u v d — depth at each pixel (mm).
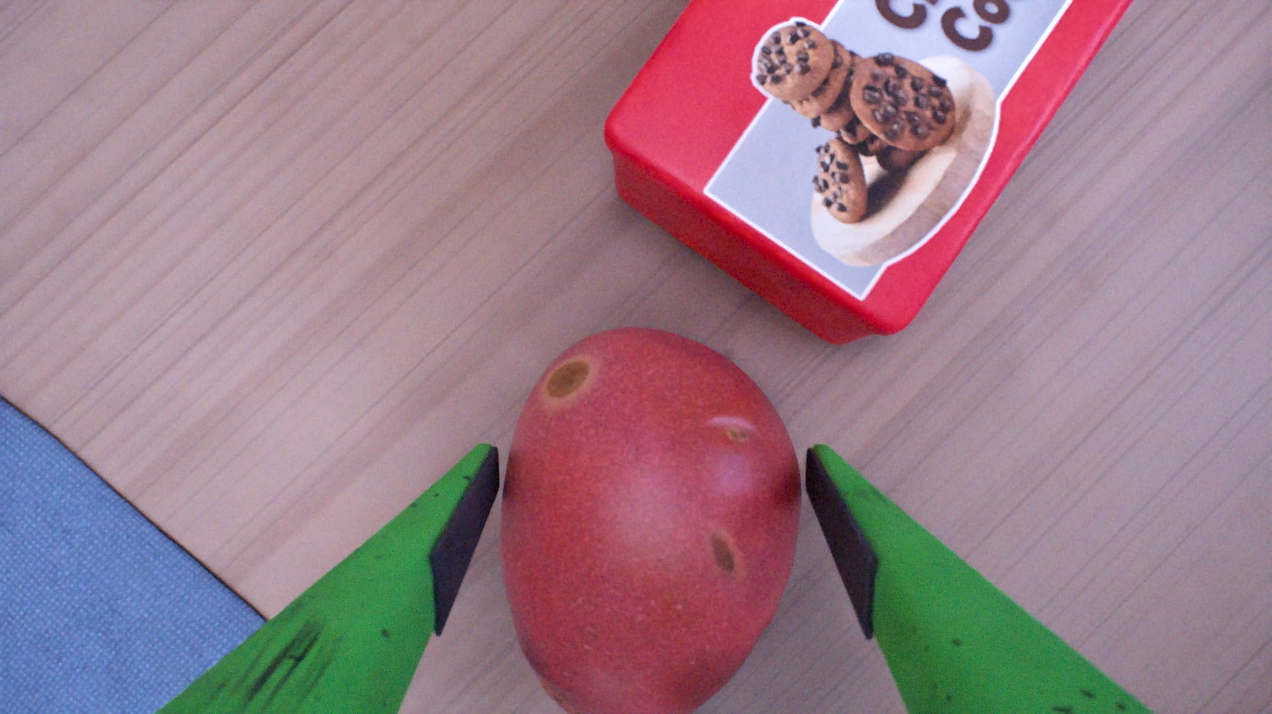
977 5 177
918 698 108
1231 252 220
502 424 219
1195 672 211
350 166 226
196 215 225
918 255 172
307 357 222
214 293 224
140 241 225
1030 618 109
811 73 176
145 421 221
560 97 227
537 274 223
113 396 221
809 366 219
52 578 215
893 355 219
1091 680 95
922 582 118
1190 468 216
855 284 172
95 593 214
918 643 109
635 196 209
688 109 176
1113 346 219
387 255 224
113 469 220
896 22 177
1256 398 217
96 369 222
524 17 229
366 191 225
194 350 222
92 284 224
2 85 229
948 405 218
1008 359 219
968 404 218
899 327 172
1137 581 213
